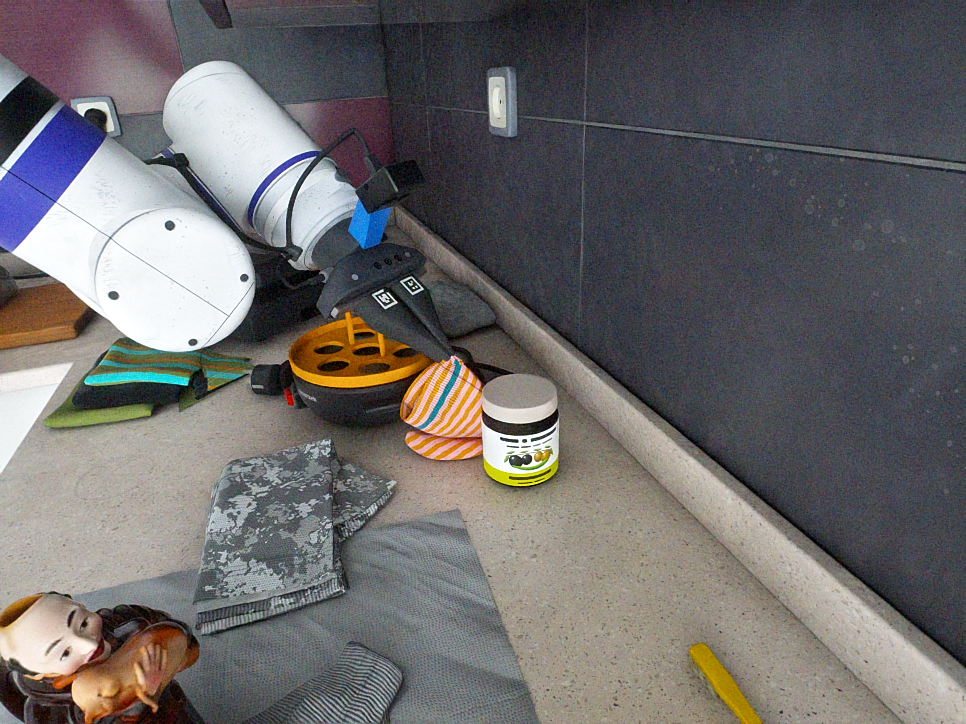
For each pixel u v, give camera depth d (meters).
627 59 0.474
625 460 0.548
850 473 0.344
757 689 0.340
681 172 0.438
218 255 0.390
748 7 0.350
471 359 0.744
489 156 0.817
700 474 0.454
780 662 0.354
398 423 0.628
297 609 0.410
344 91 1.338
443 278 1.072
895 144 0.282
